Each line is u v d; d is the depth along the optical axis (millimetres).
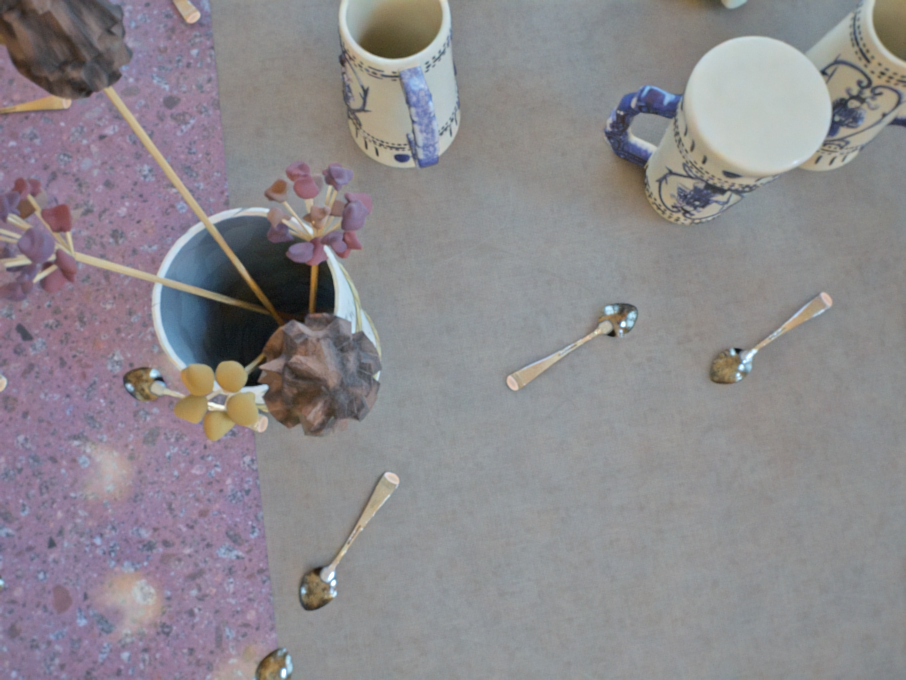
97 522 646
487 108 712
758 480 659
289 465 658
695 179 585
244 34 722
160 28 719
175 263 415
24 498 648
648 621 640
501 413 667
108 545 643
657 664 634
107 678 625
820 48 614
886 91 572
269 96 712
